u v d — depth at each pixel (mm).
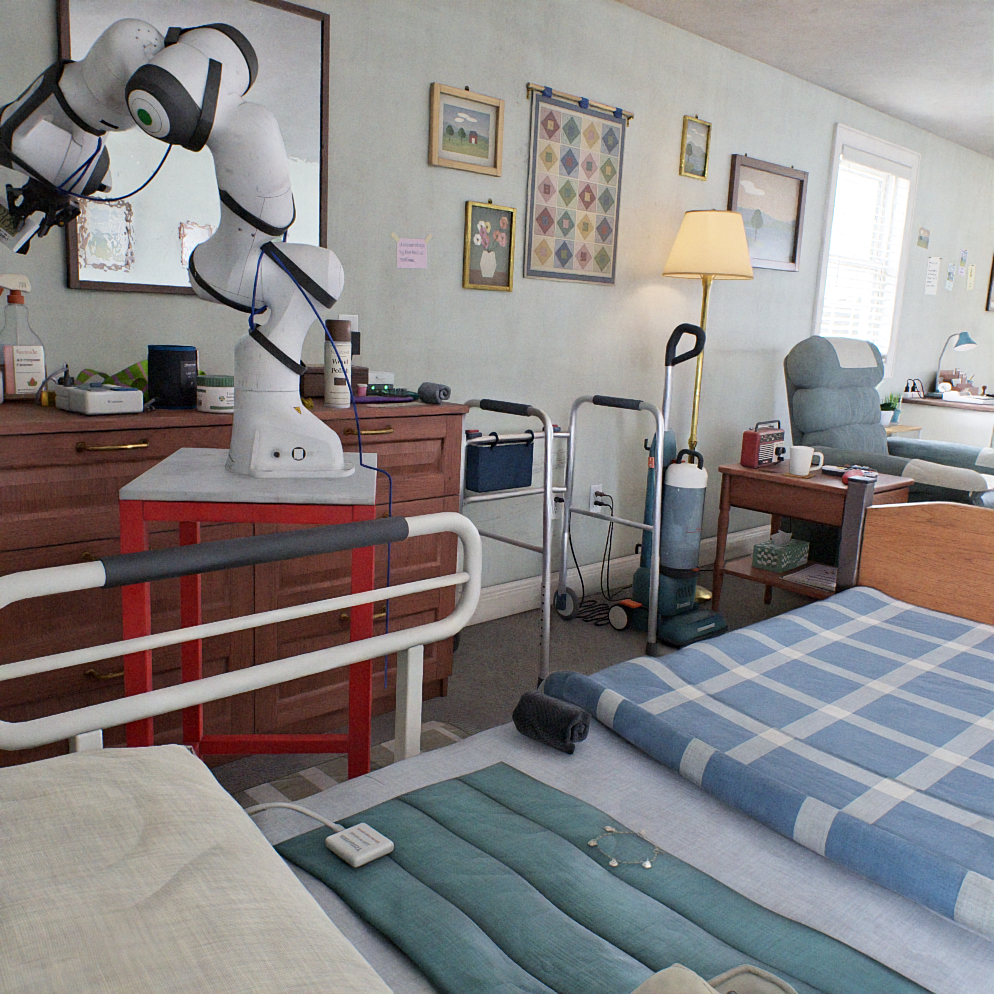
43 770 604
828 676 1421
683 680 1349
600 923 817
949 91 4327
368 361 2863
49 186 1571
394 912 815
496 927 805
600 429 3682
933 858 852
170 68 1258
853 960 782
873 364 4066
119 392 1935
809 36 3622
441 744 2397
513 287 3228
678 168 3737
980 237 5953
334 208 2689
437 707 2635
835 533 3673
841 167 4821
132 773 609
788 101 4193
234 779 2181
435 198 2932
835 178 4566
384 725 2504
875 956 799
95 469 1890
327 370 2294
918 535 1842
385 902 829
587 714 1147
